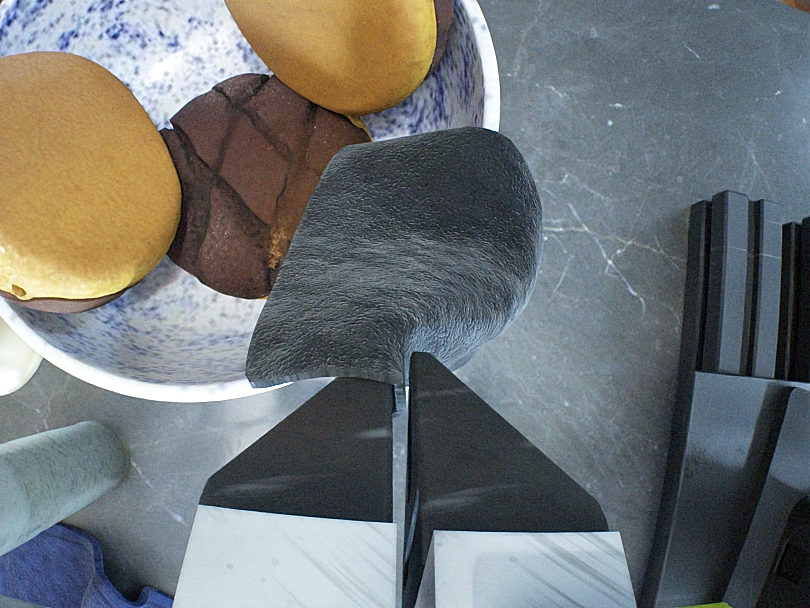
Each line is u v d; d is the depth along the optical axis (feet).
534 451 0.311
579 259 1.036
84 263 0.598
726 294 0.914
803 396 0.862
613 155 1.054
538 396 1.015
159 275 0.947
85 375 0.631
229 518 0.207
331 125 0.862
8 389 0.936
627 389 1.026
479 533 0.217
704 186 1.064
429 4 0.631
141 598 0.876
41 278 0.562
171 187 0.758
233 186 0.820
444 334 0.480
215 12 0.958
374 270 0.516
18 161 0.576
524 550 0.211
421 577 0.243
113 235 0.646
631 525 1.010
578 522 0.257
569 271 1.033
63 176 0.621
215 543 0.198
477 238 0.640
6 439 0.945
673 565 0.858
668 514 0.971
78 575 0.922
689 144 1.068
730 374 0.887
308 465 0.283
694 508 0.866
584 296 1.032
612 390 1.024
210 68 0.988
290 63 0.812
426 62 0.698
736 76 1.089
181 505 0.962
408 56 0.679
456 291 0.515
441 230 0.640
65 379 0.962
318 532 0.207
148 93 0.971
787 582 0.784
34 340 0.629
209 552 0.195
